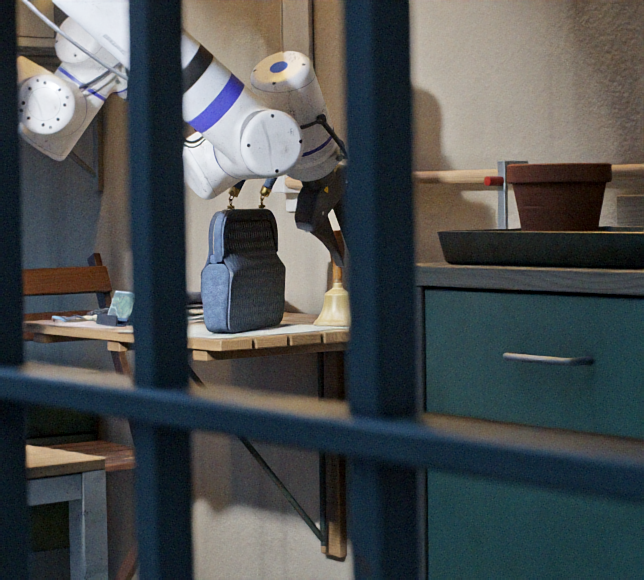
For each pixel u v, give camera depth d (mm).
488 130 3042
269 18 3532
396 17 472
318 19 3406
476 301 2412
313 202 2986
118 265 4028
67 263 4213
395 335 475
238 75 3625
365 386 476
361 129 473
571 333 2272
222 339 2865
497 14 3012
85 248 4143
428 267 2474
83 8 2617
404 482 478
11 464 655
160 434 562
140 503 570
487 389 2401
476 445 435
